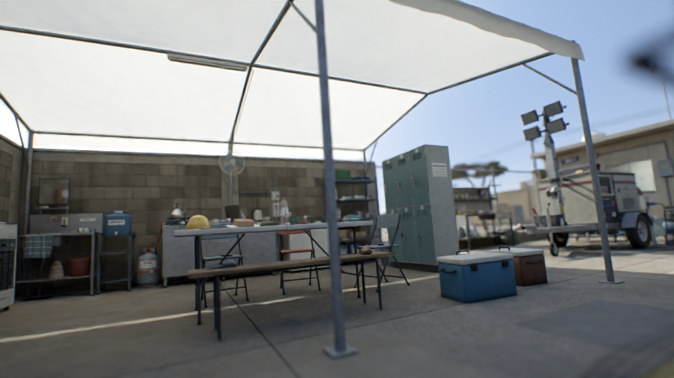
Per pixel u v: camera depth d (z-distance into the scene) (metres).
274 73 4.357
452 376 1.390
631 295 2.493
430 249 4.538
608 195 5.756
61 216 4.683
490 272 2.760
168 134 5.440
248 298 3.352
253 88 4.603
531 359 1.497
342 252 6.177
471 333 1.918
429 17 2.822
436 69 4.171
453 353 1.639
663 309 2.074
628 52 0.413
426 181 4.611
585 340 1.670
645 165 9.769
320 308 2.820
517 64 3.876
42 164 4.825
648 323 1.840
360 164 7.278
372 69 4.130
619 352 1.490
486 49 3.499
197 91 4.443
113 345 2.104
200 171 5.799
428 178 4.577
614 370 1.322
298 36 3.302
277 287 4.106
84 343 2.178
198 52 3.760
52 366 1.773
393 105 5.595
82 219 4.789
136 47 3.518
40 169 4.804
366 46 3.409
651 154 7.711
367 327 2.182
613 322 1.910
